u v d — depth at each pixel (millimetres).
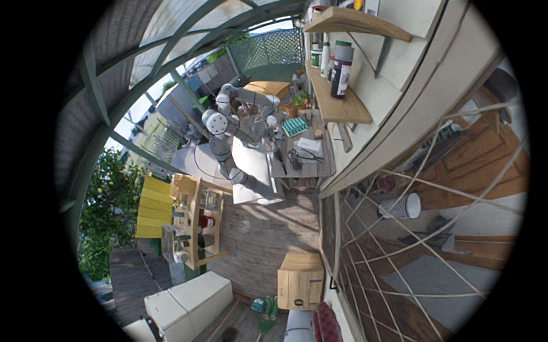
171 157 2599
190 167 2251
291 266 831
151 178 641
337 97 346
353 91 407
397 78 132
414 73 83
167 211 822
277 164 971
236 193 974
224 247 1300
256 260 1196
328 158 936
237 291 829
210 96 2755
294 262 928
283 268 782
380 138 236
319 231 1310
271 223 1490
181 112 1428
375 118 278
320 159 937
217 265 1096
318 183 1308
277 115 829
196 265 567
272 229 1443
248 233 1430
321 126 1117
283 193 1562
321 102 353
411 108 110
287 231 1409
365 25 67
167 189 912
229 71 2411
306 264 870
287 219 1498
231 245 1325
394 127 175
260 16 772
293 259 1008
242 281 966
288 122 1146
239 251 1273
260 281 987
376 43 136
